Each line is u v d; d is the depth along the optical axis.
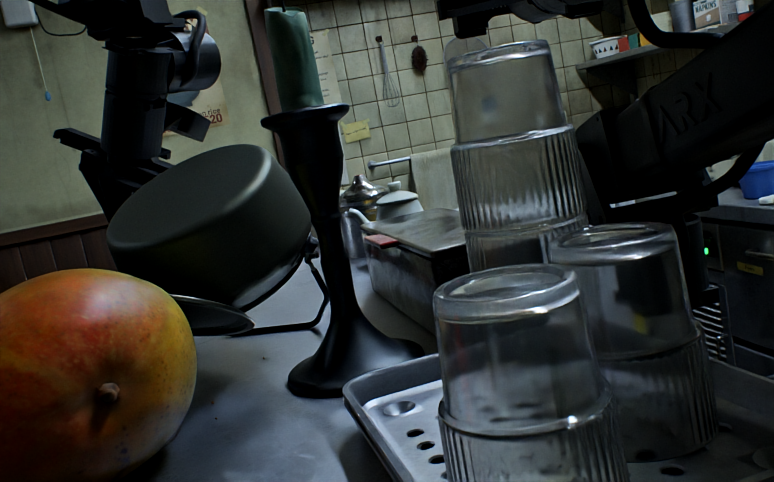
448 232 0.548
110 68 0.653
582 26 2.897
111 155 0.675
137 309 0.360
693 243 0.468
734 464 0.267
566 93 2.908
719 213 1.689
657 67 2.750
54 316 0.334
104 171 0.692
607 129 0.465
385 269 0.630
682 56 2.592
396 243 0.564
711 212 1.717
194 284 0.500
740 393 0.307
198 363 0.571
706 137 0.359
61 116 2.481
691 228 0.466
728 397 0.314
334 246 0.463
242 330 0.539
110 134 0.671
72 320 0.335
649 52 2.510
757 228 1.625
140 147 0.678
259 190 0.513
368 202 0.905
